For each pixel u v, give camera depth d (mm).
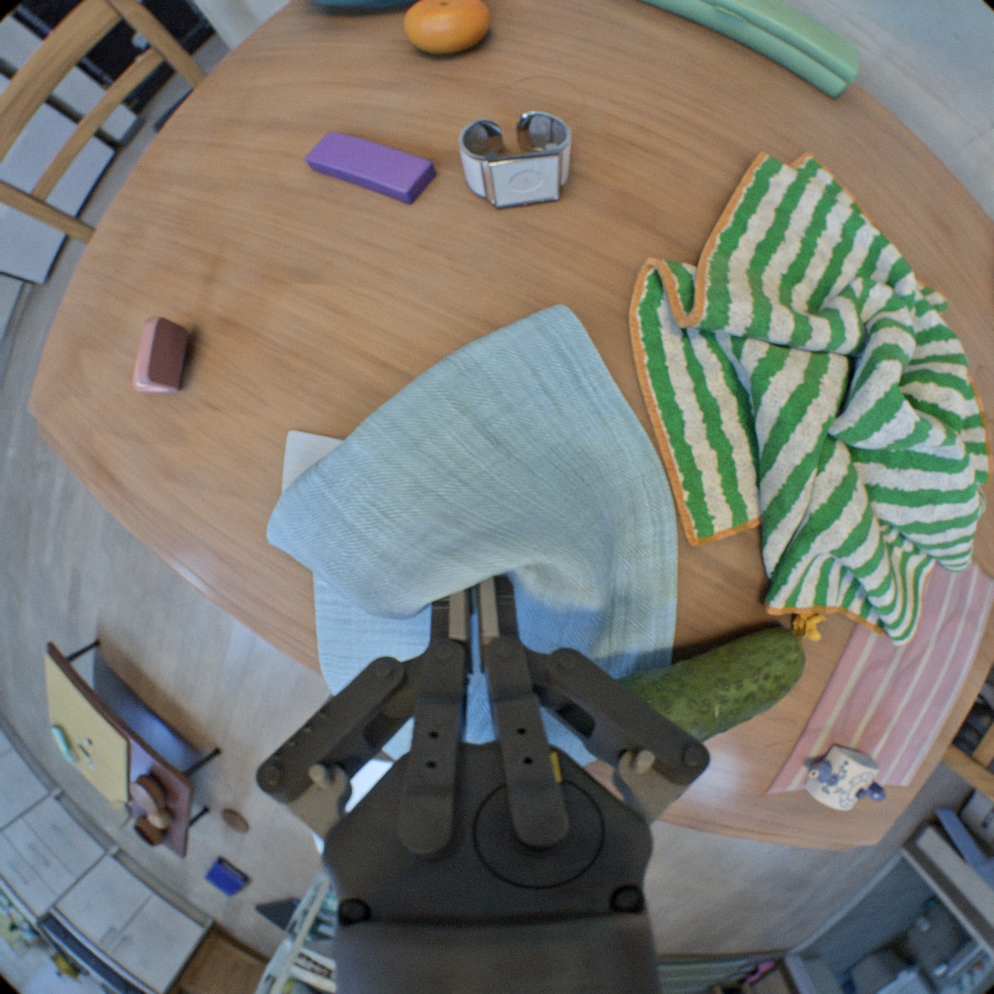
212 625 1029
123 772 812
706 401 227
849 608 233
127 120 838
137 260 241
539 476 207
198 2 296
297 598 251
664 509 237
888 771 244
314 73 225
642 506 237
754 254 219
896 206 212
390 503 188
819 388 180
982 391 219
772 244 209
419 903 72
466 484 194
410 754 101
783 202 207
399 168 216
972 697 237
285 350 241
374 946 50
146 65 305
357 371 241
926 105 162
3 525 1071
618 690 122
